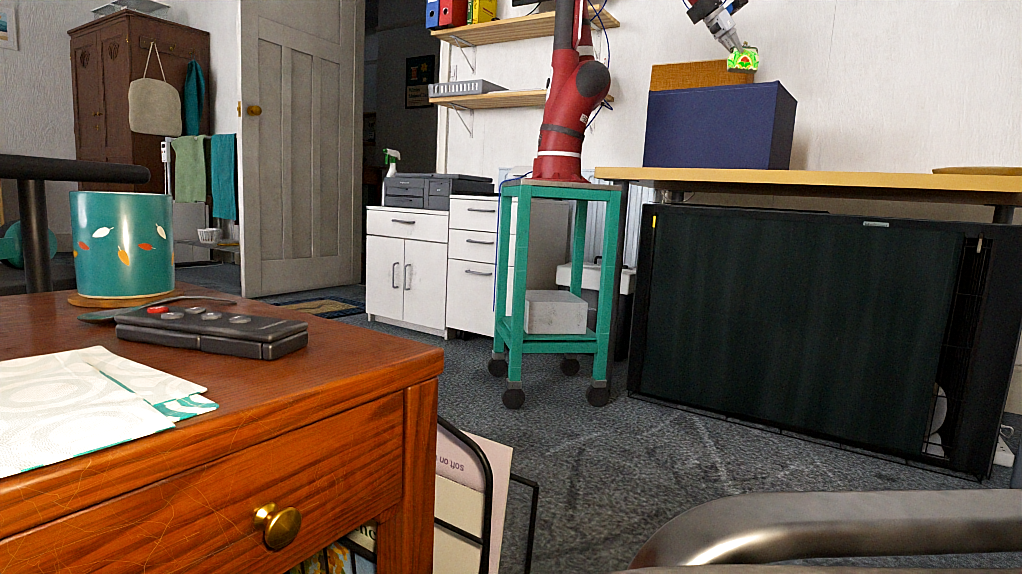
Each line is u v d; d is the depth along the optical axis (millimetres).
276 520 273
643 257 1622
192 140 3420
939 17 1743
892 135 1852
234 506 272
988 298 1187
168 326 355
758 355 1467
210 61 4116
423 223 2261
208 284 3242
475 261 2303
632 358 1676
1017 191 1082
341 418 328
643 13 2279
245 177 2746
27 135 4029
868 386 1332
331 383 312
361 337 414
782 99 1527
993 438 1207
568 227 2408
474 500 660
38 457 201
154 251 482
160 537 241
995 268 1175
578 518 1027
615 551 932
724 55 2123
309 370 330
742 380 1491
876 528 197
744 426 1521
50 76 4099
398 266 2367
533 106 2617
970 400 1221
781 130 1569
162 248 490
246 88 2685
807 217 1373
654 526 1013
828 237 1349
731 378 1502
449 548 680
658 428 1476
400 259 2356
